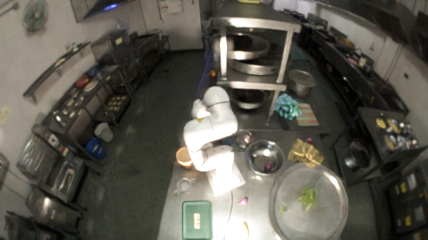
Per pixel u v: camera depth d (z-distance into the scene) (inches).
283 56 27.73
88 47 74.76
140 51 104.69
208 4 167.56
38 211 24.49
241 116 46.34
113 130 89.69
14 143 27.24
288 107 45.42
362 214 41.94
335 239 18.05
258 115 46.26
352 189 52.67
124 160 74.30
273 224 23.43
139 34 134.07
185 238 21.01
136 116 97.37
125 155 76.51
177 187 30.93
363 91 68.89
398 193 31.28
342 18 103.07
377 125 37.86
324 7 130.49
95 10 64.29
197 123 17.54
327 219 22.28
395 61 49.34
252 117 45.83
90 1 49.63
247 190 29.77
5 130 21.96
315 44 156.41
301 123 42.82
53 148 42.32
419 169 21.06
